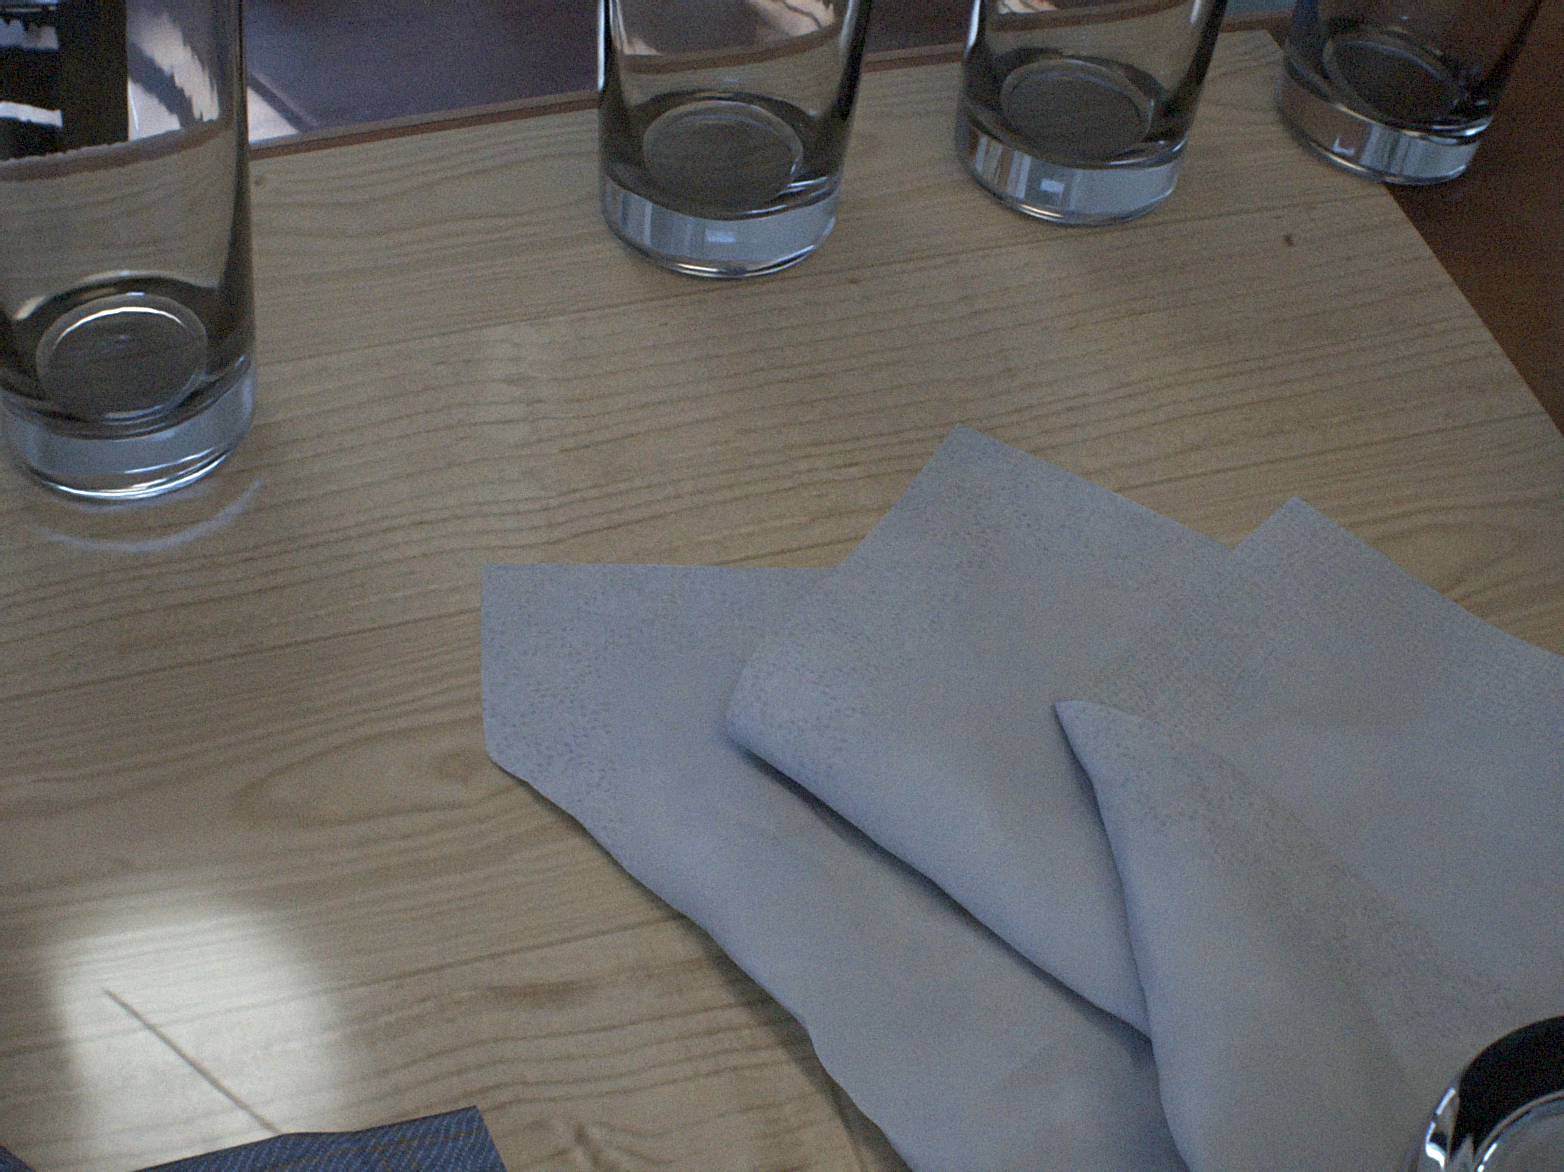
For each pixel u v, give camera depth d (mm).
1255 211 655
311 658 528
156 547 546
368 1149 448
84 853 489
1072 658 536
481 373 590
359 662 528
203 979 472
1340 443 597
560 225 628
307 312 600
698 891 483
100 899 482
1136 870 471
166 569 542
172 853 491
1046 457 585
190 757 508
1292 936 461
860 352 605
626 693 525
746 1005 479
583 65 2173
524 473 569
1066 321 618
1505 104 706
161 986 470
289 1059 462
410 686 525
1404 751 530
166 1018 466
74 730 510
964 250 634
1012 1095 461
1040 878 483
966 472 578
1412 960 472
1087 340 614
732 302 613
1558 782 514
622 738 514
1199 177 663
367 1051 465
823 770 498
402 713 520
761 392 593
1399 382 614
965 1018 474
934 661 521
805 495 571
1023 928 481
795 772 503
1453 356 622
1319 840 485
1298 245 647
